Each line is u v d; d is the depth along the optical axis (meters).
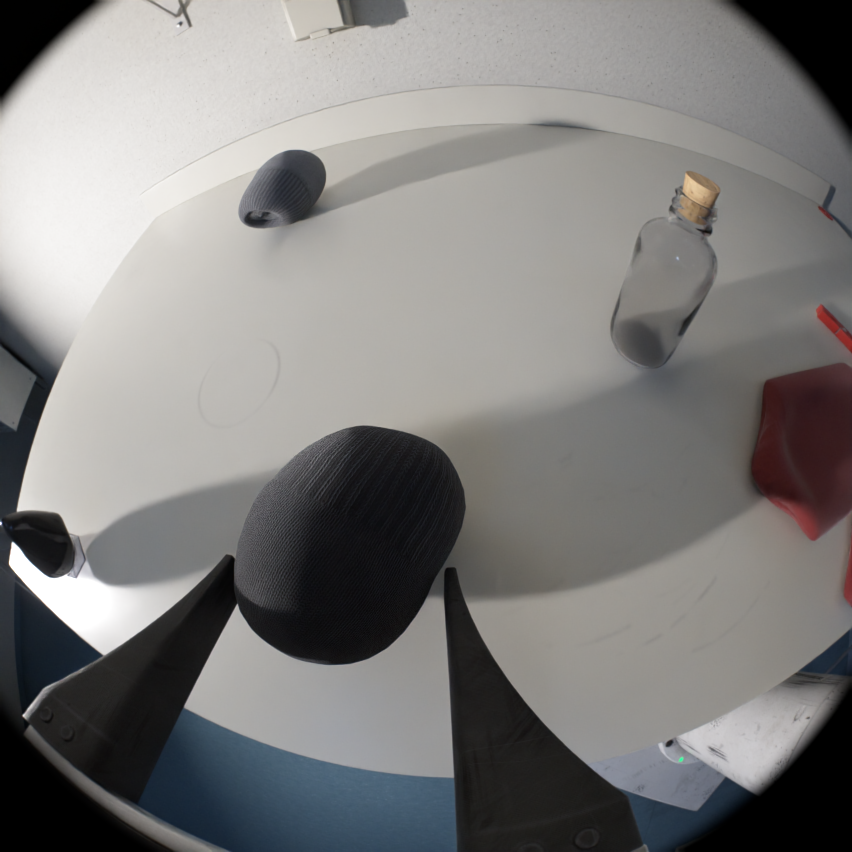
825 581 0.070
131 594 0.138
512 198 0.240
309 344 0.196
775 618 0.077
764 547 0.097
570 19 0.192
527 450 0.148
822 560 0.077
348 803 0.537
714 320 0.160
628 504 0.128
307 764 0.625
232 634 0.125
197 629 0.074
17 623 0.825
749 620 0.084
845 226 0.239
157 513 0.161
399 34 0.245
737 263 0.180
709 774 0.094
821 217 0.213
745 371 0.141
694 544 0.111
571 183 0.246
